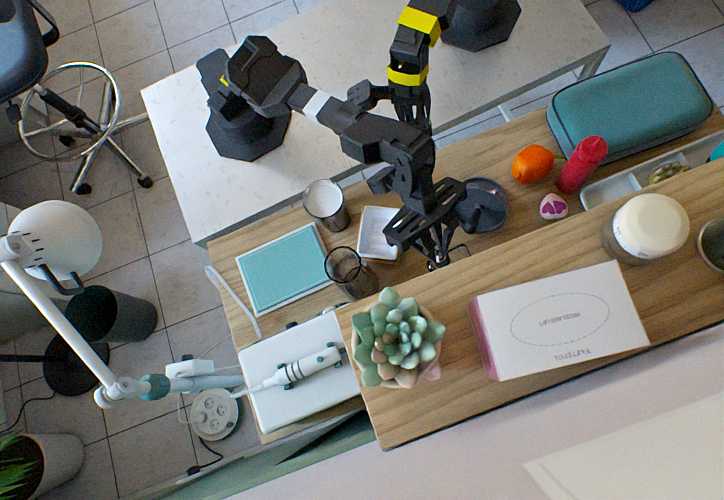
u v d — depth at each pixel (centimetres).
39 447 160.3
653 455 17.5
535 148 94.5
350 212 103.2
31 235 81.3
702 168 49.1
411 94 74.4
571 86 97.1
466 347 47.6
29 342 192.7
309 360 81.1
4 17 127.3
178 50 220.6
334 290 99.3
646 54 189.5
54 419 183.1
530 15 109.9
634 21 193.9
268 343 86.2
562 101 95.6
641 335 37.0
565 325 37.9
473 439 35.4
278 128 109.9
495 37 108.6
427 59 71.7
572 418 29.6
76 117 182.9
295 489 45.1
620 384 34.6
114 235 200.1
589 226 49.1
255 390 84.4
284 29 118.0
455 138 191.0
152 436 176.5
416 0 68.8
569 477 18.8
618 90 94.4
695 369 30.0
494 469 24.8
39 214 86.7
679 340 45.1
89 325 173.7
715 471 14.1
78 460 173.6
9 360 156.3
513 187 99.9
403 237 65.5
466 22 106.8
